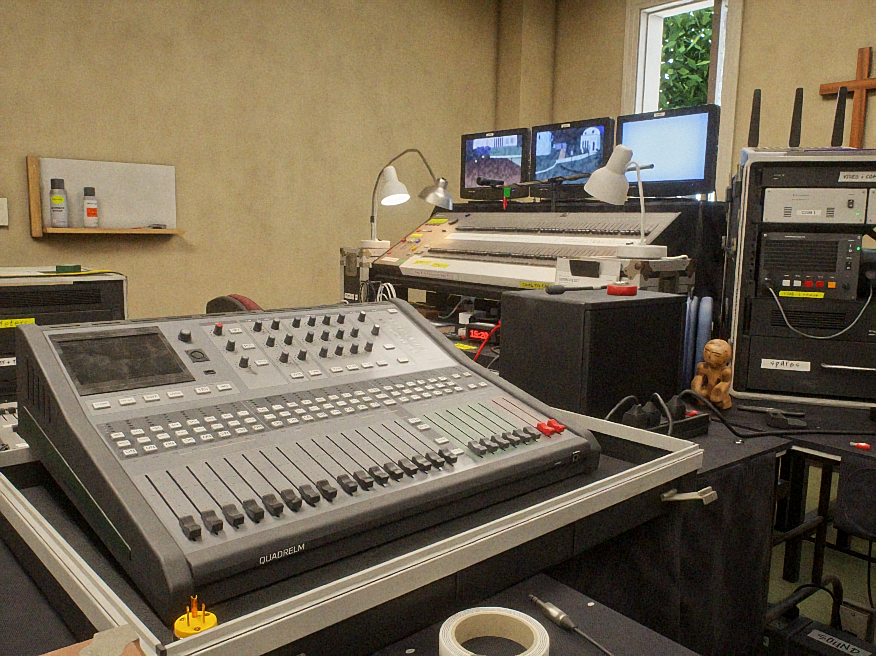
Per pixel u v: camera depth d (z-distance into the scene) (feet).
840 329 5.667
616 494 3.099
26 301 7.856
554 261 8.269
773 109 11.963
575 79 15.104
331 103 13.147
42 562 2.478
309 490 2.720
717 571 4.283
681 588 4.158
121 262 11.237
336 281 13.666
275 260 12.840
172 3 11.239
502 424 3.655
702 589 4.213
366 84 13.550
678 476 3.453
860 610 6.591
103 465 2.623
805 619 6.376
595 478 3.658
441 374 4.090
